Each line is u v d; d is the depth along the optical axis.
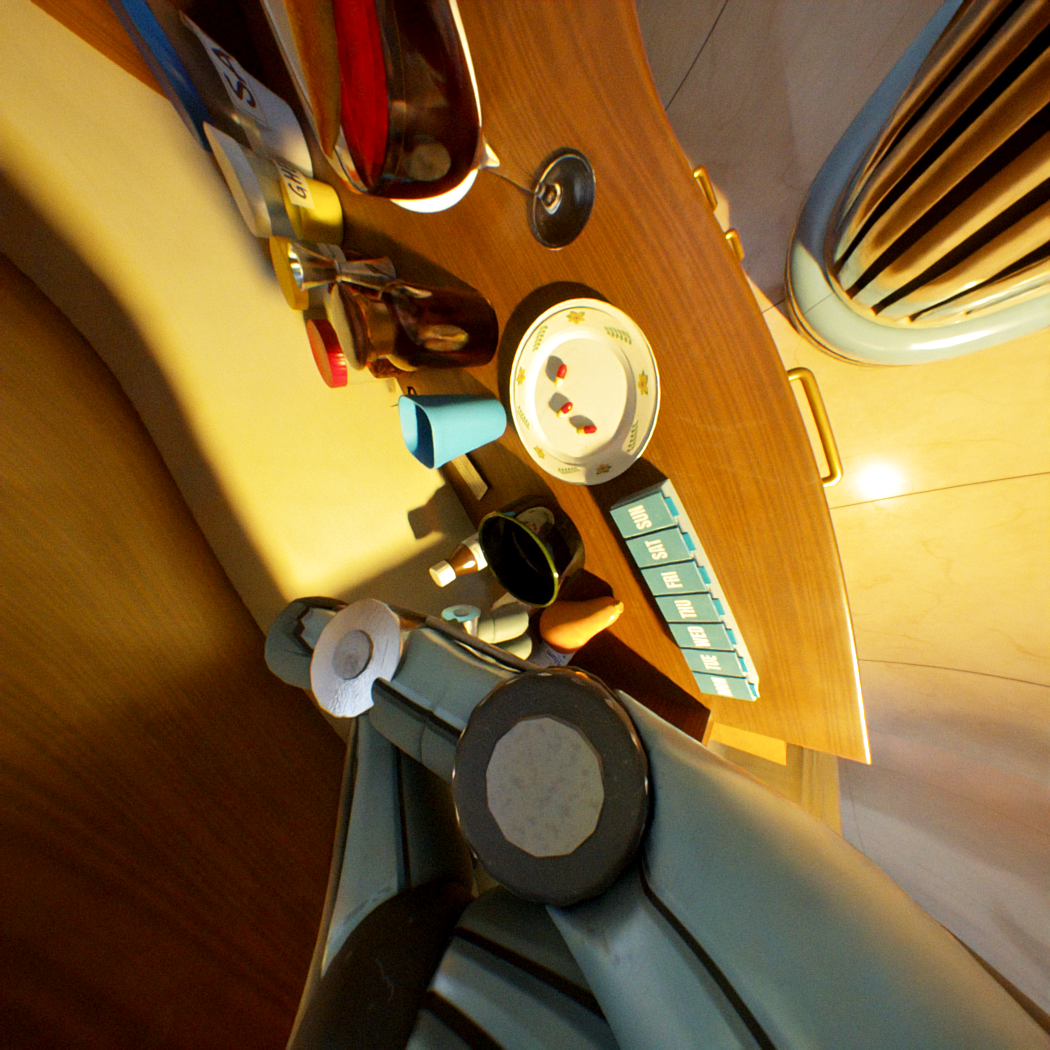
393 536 0.373
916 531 0.565
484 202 0.188
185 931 0.068
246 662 0.191
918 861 0.891
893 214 0.211
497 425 0.278
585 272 0.171
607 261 0.159
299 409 0.323
